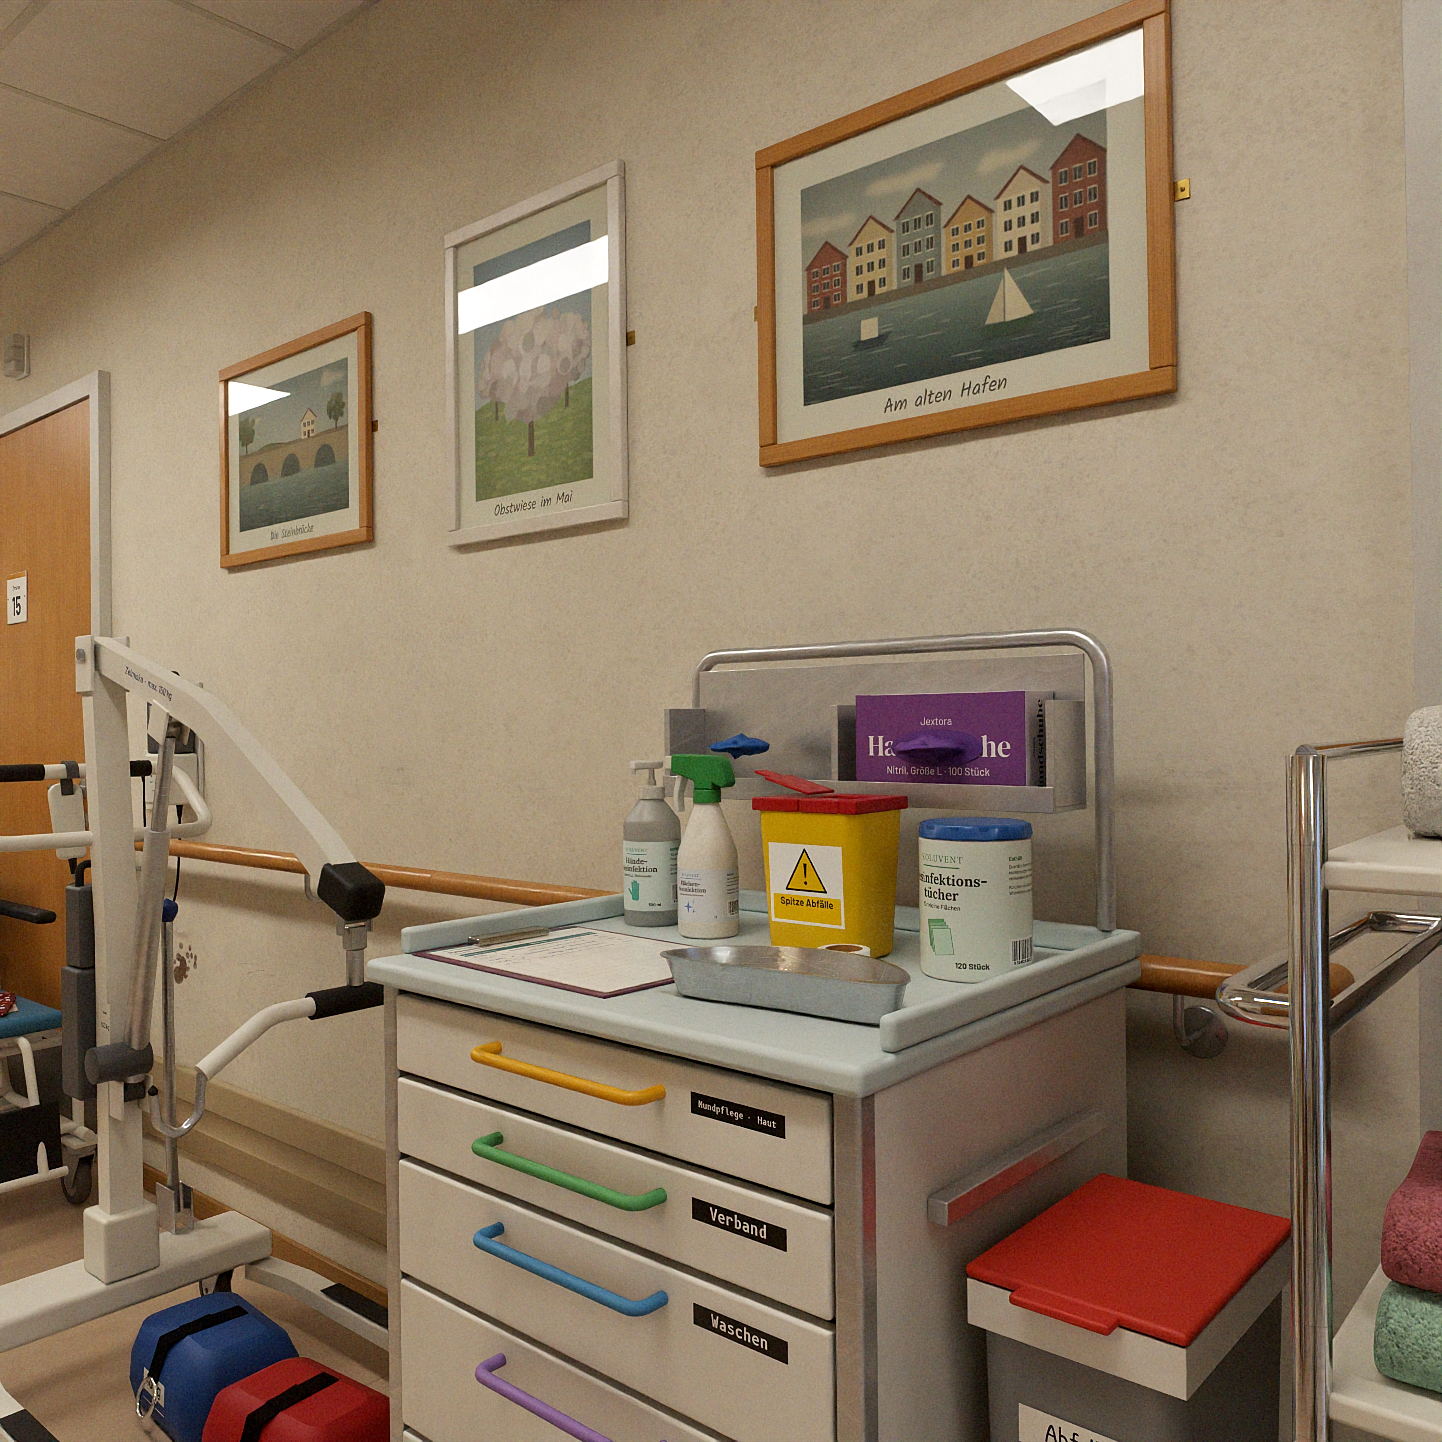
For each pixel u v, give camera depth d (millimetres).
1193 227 1358
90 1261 2183
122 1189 2191
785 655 1547
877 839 1258
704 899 1394
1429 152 1176
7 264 3694
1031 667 1314
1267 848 1310
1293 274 1289
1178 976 1284
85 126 2878
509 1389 1105
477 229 2165
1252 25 1314
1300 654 1287
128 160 3056
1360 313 1247
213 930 2852
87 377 3231
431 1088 1245
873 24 1635
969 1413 1010
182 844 2770
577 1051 1093
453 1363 1220
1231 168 1330
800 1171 925
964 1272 1007
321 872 1707
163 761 2071
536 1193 1132
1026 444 1492
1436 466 1175
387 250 2377
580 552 2018
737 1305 968
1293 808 680
